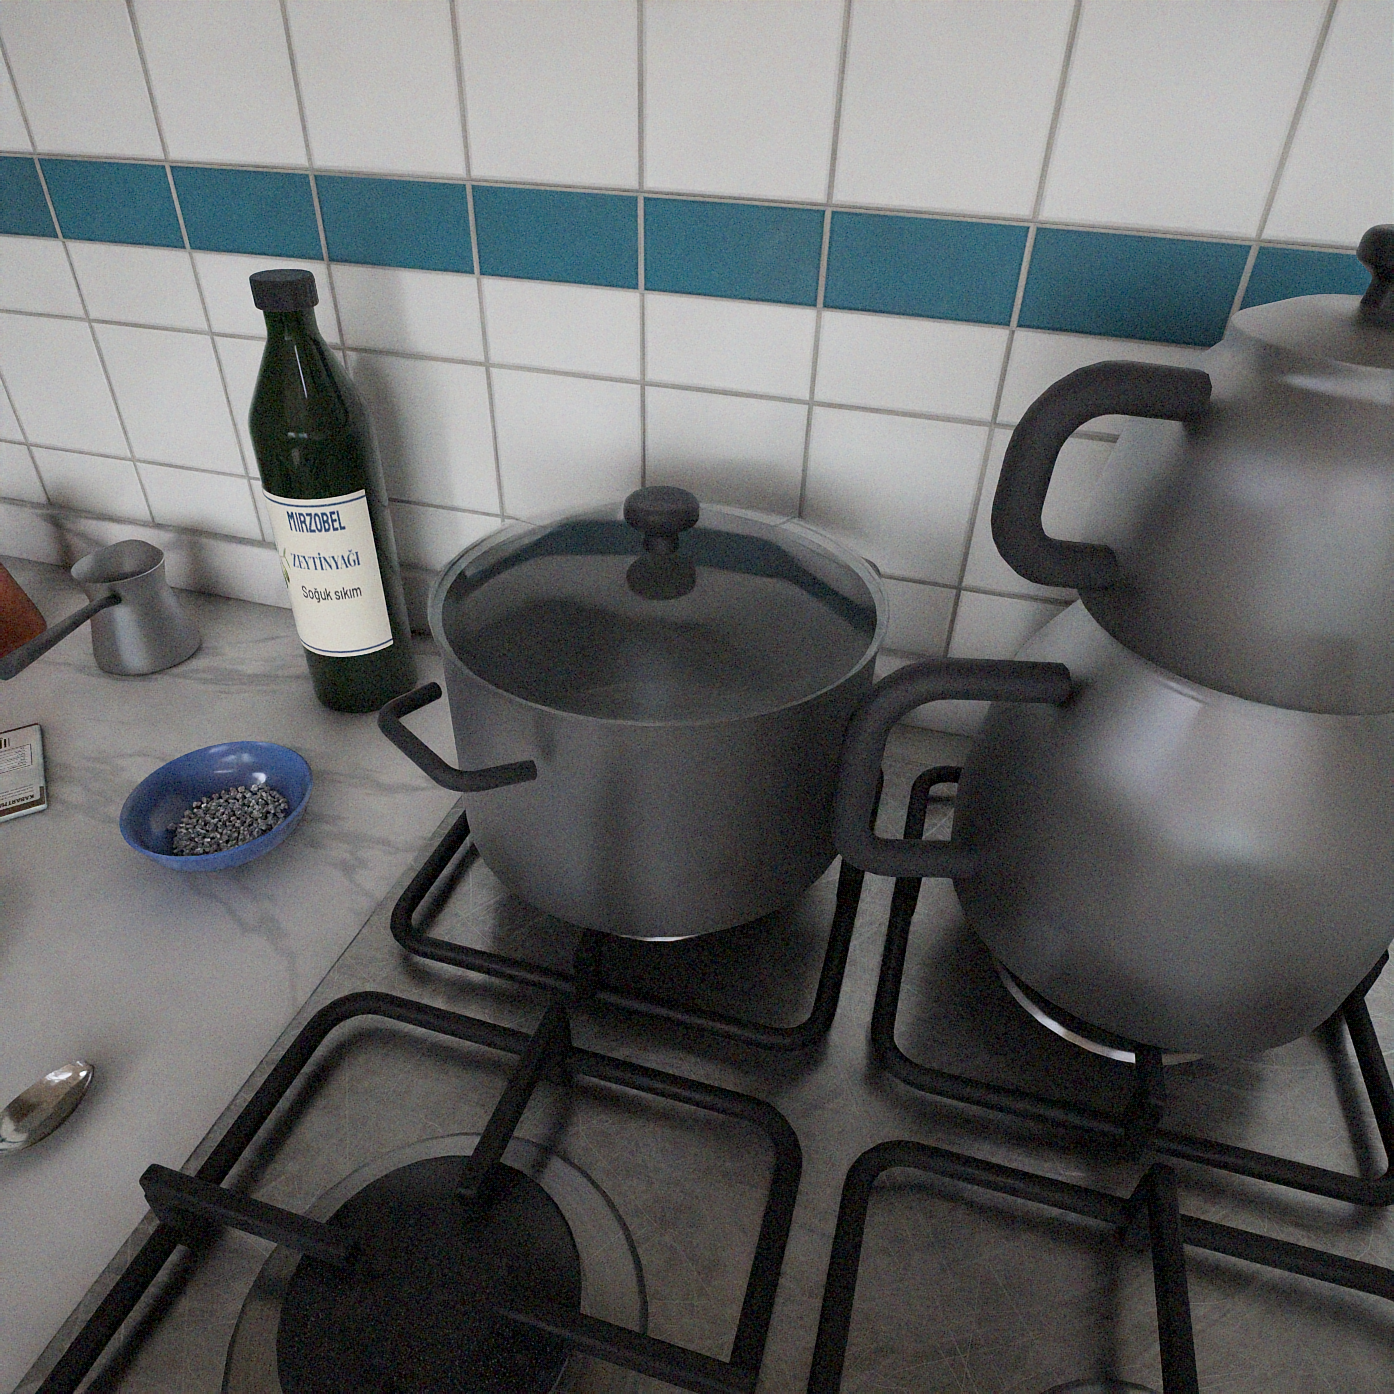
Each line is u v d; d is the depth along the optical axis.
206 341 0.622
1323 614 0.278
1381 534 0.266
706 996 0.437
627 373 0.553
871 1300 0.333
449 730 0.604
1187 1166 0.376
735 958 0.455
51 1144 0.376
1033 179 0.443
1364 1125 0.392
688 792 0.360
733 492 0.576
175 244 0.587
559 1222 0.329
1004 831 0.377
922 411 0.518
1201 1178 0.372
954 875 0.398
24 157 0.583
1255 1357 0.320
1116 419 0.492
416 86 0.497
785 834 0.394
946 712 0.606
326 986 0.435
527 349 0.562
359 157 0.526
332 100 0.513
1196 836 0.319
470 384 0.585
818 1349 0.307
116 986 0.438
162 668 0.647
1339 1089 0.405
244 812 0.524
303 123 0.525
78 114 0.558
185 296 0.607
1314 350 0.272
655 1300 0.331
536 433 0.591
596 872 0.387
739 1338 0.308
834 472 0.551
